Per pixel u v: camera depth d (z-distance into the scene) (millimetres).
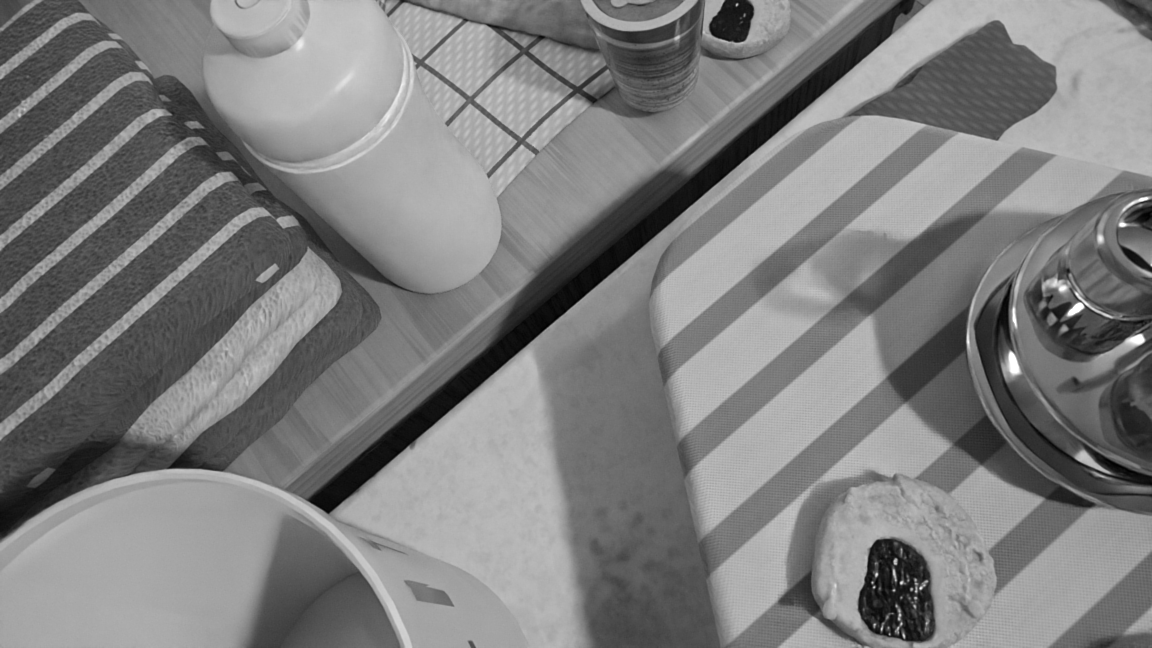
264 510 239
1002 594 249
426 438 384
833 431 274
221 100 279
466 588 300
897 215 295
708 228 306
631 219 443
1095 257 206
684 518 352
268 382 387
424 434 386
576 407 377
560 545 357
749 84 430
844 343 283
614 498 360
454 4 471
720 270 300
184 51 504
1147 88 382
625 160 427
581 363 384
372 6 284
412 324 416
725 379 286
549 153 436
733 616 261
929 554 247
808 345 285
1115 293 207
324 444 402
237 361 356
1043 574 249
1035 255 240
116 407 322
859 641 246
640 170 424
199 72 496
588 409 376
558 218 422
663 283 302
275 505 214
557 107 443
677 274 302
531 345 392
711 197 401
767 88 437
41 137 363
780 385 282
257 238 326
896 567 246
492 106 451
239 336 353
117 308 327
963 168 297
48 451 313
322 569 340
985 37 394
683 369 290
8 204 354
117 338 321
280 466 402
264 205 352
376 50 279
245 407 386
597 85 444
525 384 385
